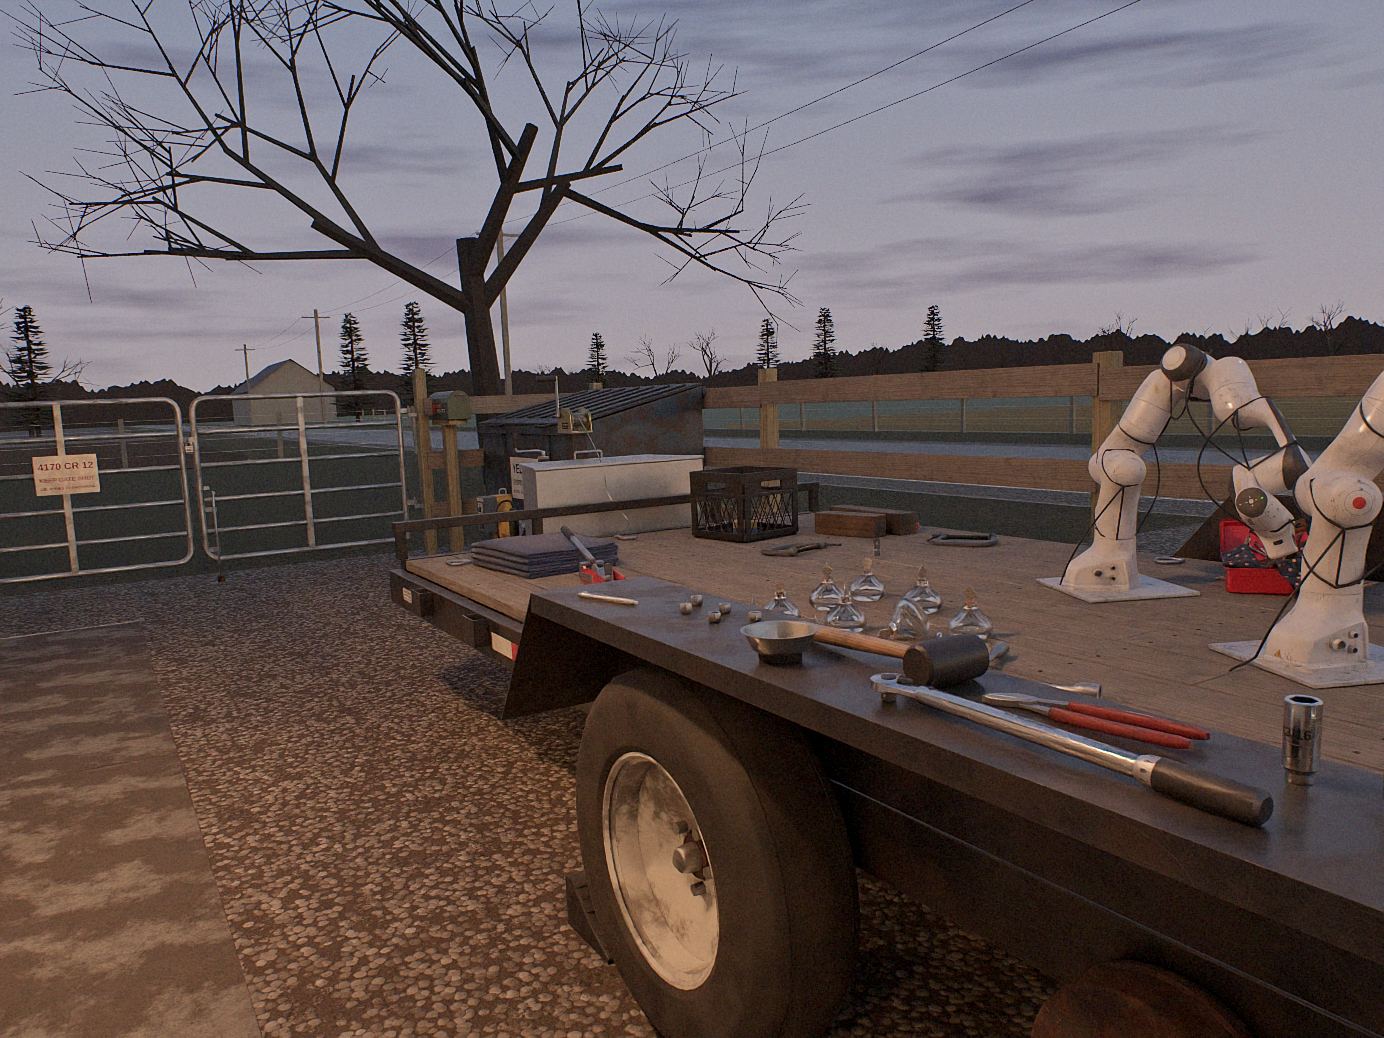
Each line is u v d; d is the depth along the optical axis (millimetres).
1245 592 2698
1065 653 2185
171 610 5995
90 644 5156
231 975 2042
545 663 2124
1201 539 3298
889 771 1490
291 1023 1873
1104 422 4180
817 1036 1610
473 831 2707
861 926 2145
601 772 1845
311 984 2002
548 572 3417
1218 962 1064
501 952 2098
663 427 6622
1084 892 1204
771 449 6195
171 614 5872
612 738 1786
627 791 1860
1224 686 1901
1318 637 1943
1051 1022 1134
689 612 1709
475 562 3703
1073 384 4268
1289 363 3489
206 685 4282
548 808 2843
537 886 2383
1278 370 3524
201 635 5273
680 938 1793
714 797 1497
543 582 3312
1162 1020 1011
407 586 3719
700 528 4265
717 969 1546
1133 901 1145
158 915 2301
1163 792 872
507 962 2059
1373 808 832
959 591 2900
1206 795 832
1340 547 1909
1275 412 2421
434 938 2163
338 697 4030
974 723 1092
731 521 4388
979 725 1085
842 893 1486
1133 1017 1037
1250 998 1035
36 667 4707
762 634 1428
